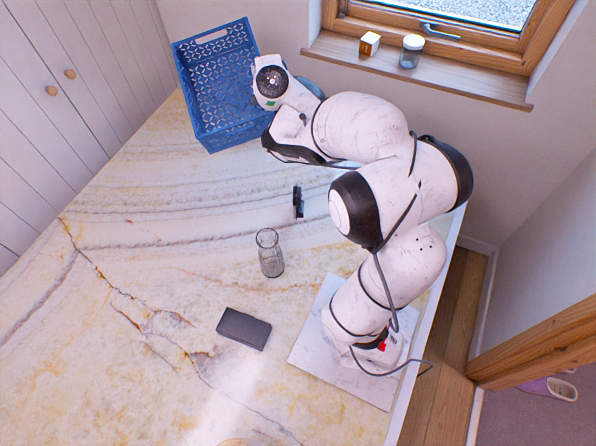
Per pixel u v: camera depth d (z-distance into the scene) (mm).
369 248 554
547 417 1623
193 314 1165
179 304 1183
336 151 621
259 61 908
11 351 1122
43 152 1340
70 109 1381
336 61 1431
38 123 1286
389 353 998
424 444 1584
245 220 1337
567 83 1172
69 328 1153
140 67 1628
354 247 1269
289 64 1561
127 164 1487
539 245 1461
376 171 516
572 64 1123
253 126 1122
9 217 1305
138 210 1372
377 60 1412
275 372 1071
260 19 1445
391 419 1005
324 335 1105
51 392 1060
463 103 1374
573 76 1148
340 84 1535
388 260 562
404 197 504
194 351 1107
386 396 1017
